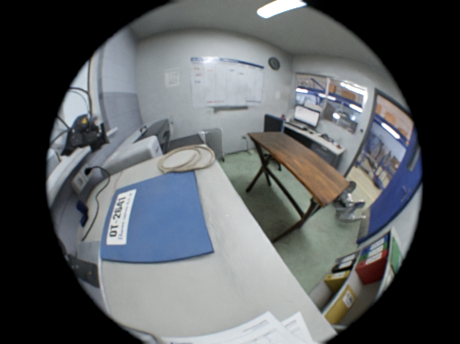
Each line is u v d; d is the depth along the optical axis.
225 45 0.758
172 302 0.070
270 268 0.132
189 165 0.323
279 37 0.552
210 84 1.185
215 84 1.213
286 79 1.503
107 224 0.127
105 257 0.066
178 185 0.252
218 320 0.057
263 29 0.429
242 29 0.489
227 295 0.097
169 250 0.135
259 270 0.131
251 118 1.898
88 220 0.106
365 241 0.498
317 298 0.324
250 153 2.219
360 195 1.269
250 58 1.036
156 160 0.373
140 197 0.212
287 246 0.868
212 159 0.350
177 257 0.129
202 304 0.080
